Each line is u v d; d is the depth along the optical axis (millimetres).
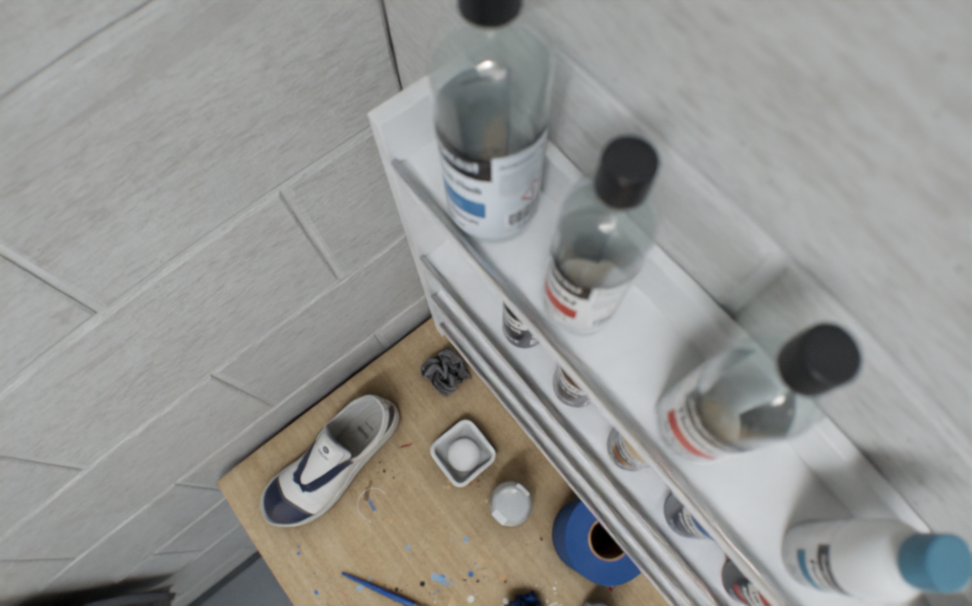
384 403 947
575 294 325
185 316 625
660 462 353
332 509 978
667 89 270
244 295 672
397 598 916
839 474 331
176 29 373
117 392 638
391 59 541
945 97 163
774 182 251
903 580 237
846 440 320
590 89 324
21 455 597
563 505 976
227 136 479
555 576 936
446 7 396
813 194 236
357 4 463
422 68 503
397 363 1069
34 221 404
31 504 676
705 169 285
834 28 181
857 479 317
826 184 227
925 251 205
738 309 344
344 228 709
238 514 975
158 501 943
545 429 638
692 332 377
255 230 598
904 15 158
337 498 972
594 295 318
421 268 622
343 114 555
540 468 998
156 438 780
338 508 978
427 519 971
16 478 615
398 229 801
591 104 331
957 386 229
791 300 293
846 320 271
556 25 308
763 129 237
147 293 554
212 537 1298
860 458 316
